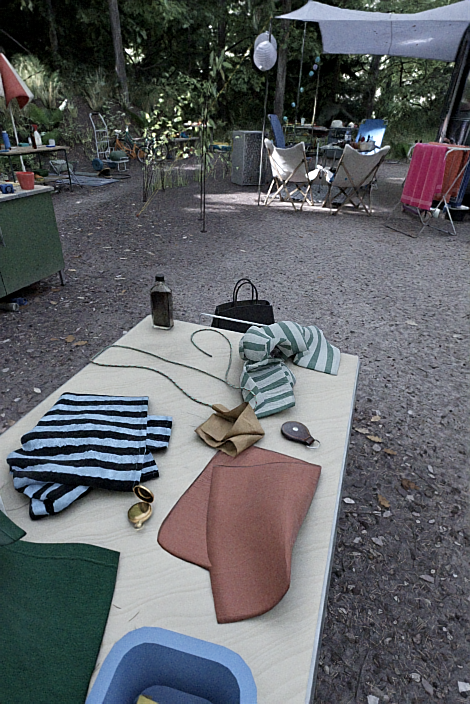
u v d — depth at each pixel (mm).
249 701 333
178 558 508
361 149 6172
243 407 702
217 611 454
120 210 5192
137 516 544
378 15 5511
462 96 5541
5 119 8235
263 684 399
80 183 6756
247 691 338
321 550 523
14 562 451
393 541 1301
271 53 4633
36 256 2690
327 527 552
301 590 479
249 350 809
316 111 15515
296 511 519
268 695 392
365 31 6263
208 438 679
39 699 371
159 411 750
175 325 1046
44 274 2791
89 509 565
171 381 833
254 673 407
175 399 782
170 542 524
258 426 687
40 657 393
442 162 4074
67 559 470
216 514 556
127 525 545
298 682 402
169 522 549
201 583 482
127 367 872
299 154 5111
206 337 997
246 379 770
